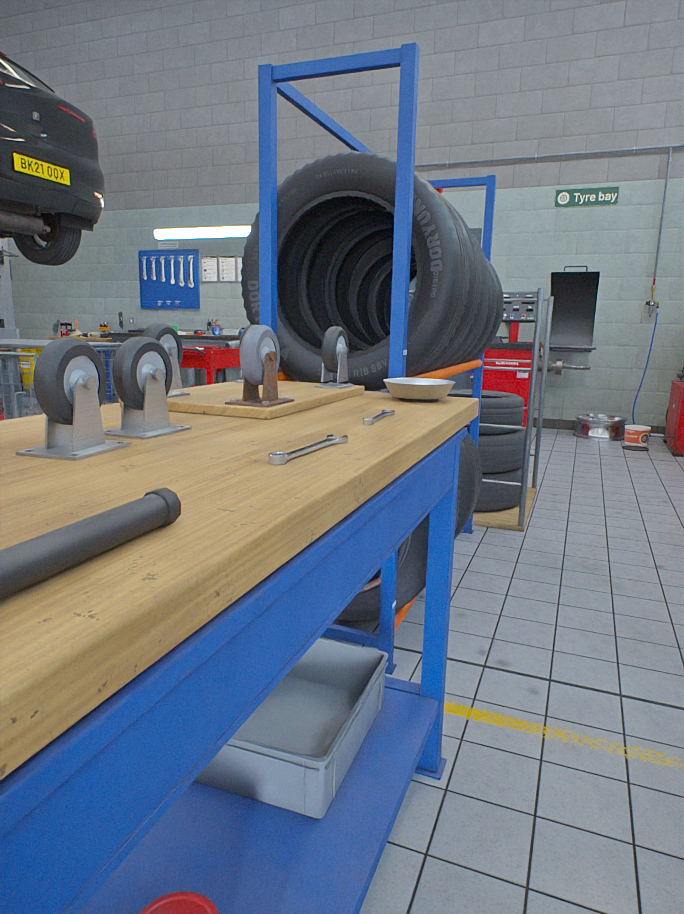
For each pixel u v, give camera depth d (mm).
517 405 3503
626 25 5874
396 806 1137
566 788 1467
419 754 1296
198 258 7967
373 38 6716
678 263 6069
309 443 809
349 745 1209
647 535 3302
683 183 5938
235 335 7366
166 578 374
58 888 345
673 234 6040
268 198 1796
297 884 973
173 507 461
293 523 512
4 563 331
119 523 411
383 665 1382
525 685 1886
